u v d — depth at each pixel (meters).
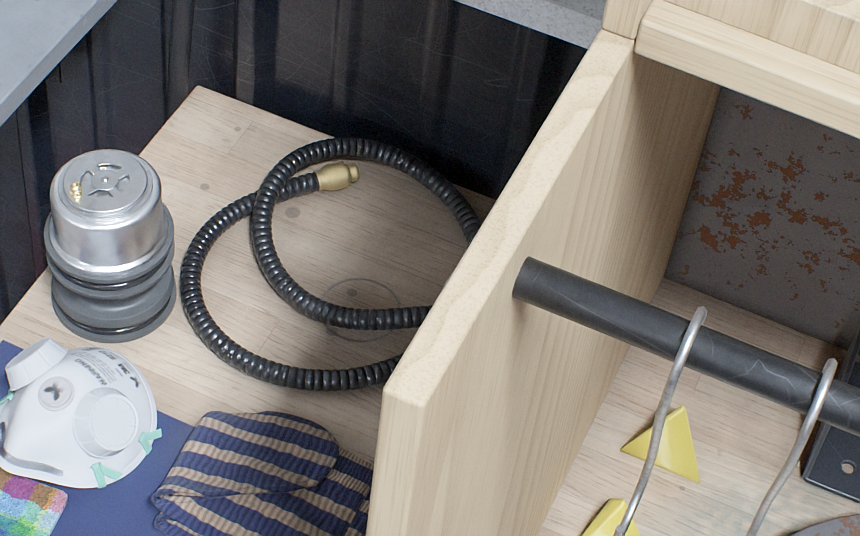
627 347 1.167
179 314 1.163
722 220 1.163
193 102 1.304
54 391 1.039
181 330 1.154
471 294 0.546
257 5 1.232
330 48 1.255
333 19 1.232
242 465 1.058
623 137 0.714
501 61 1.191
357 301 1.187
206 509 1.033
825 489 1.115
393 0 1.194
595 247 0.769
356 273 1.204
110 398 1.038
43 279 1.172
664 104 0.813
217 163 1.263
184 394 1.119
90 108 1.431
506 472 0.781
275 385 1.131
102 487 1.054
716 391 1.164
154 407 1.085
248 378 1.133
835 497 1.113
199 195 1.239
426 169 1.253
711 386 1.167
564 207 0.630
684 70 0.637
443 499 0.627
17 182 1.559
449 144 1.274
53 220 1.086
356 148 1.249
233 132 1.286
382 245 1.224
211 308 1.170
